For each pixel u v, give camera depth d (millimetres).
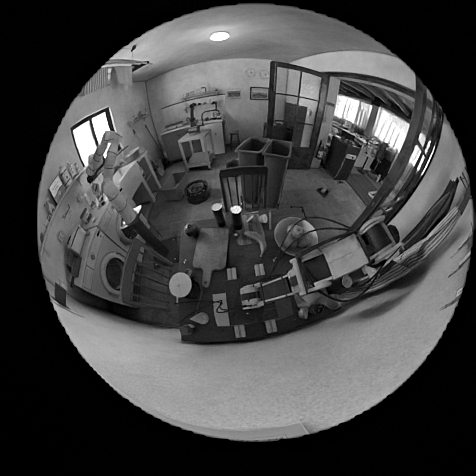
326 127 1942
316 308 457
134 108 1276
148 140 2165
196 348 333
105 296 544
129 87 772
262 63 1594
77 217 558
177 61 887
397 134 1699
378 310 227
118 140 520
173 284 451
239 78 1899
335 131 2069
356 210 1958
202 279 581
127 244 1093
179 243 1533
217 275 614
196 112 2396
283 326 469
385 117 1798
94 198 877
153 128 2263
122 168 1305
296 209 890
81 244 470
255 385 103
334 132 2094
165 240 1534
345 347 146
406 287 209
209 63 1392
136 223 840
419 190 522
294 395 60
